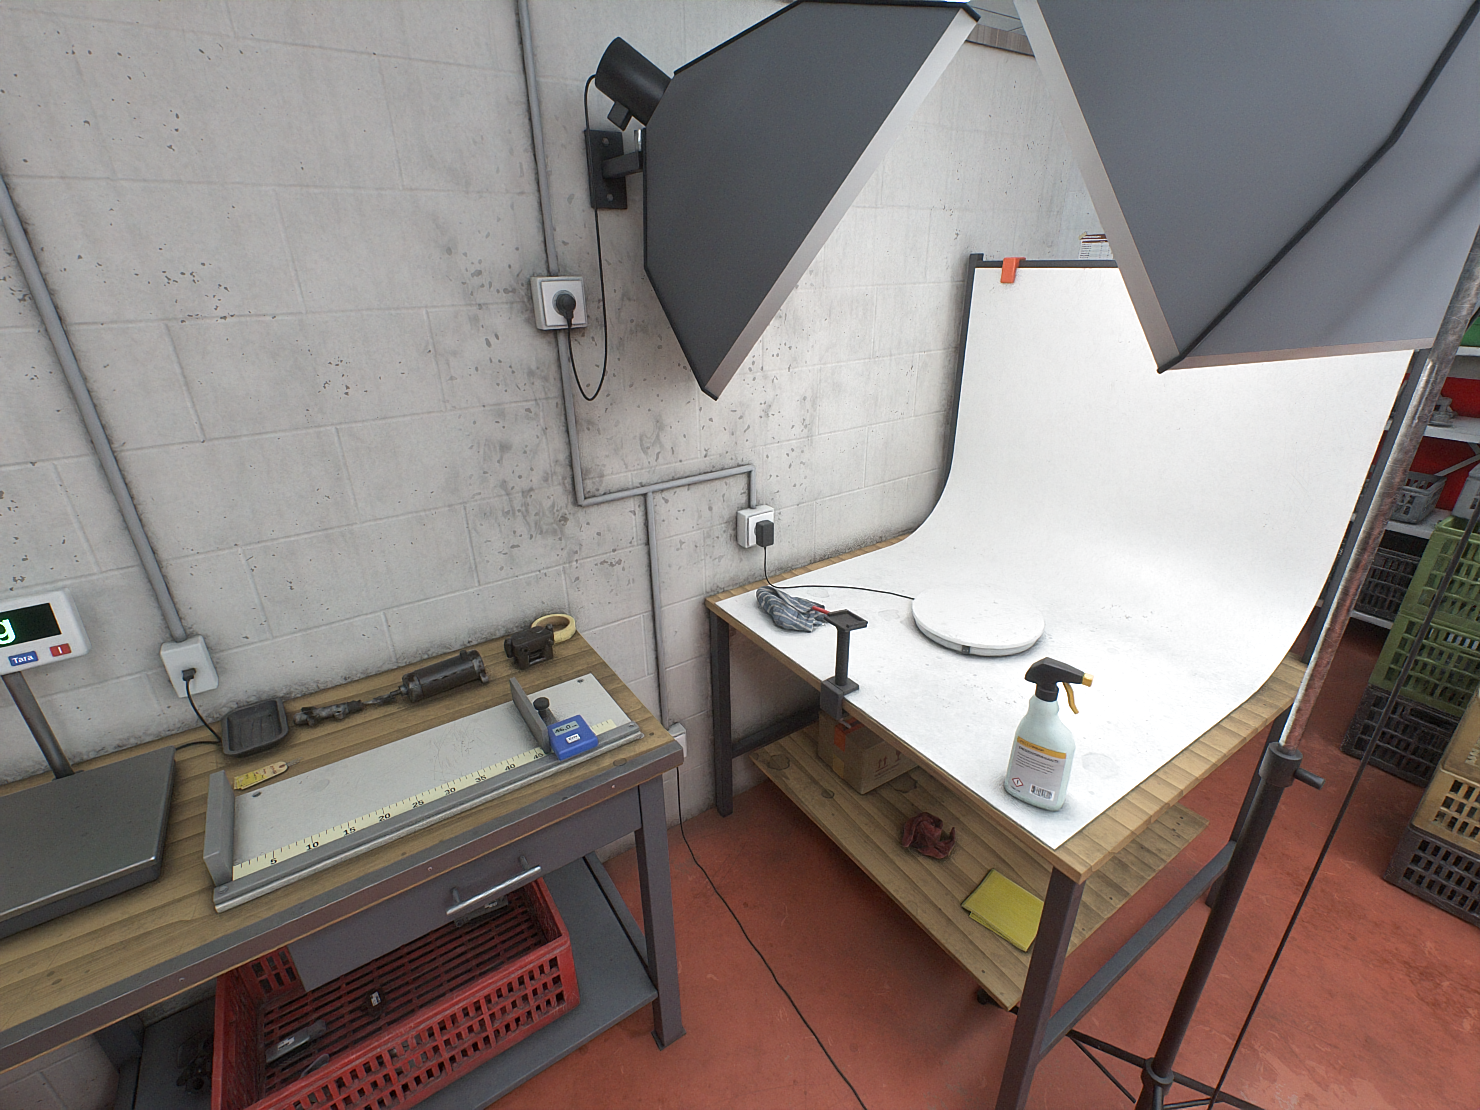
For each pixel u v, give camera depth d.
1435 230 0.733
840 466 2.046
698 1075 1.502
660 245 1.164
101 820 1.012
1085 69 0.835
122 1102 1.314
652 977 1.490
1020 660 1.577
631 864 2.029
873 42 0.993
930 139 1.831
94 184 0.997
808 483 1.996
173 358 1.110
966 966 1.448
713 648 1.953
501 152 1.275
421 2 1.138
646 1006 1.643
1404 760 2.279
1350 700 2.705
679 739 1.972
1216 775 2.332
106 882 0.934
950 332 2.123
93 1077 1.413
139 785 1.079
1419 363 1.280
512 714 1.304
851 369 1.943
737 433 1.793
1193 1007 1.170
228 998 1.279
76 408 1.065
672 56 1.390
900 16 0.975
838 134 1.032
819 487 2.026
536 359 1.437
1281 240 0.689
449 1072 1.299
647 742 1.240
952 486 2.248
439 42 1.169
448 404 1.369
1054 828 1.116
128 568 1.167
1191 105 0.747
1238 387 1.523
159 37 0.985
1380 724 0.843
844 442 2.023
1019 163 2.049
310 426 1.248
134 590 1.182
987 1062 1.517
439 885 1.066
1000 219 2.083
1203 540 1.656
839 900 1.904
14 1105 1.345
